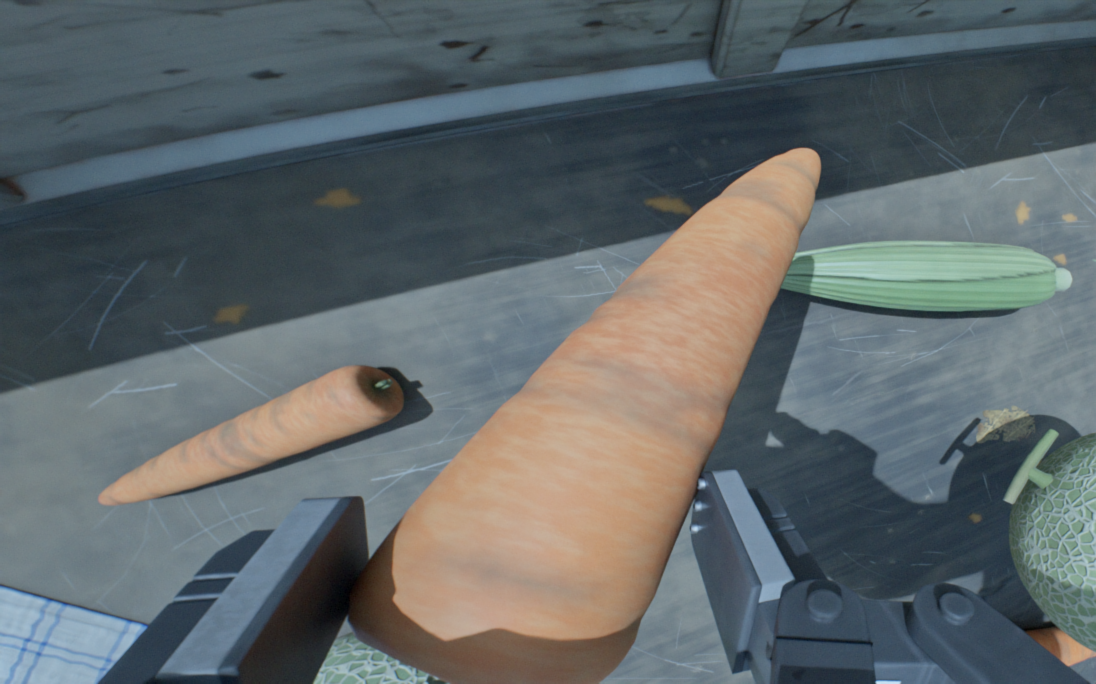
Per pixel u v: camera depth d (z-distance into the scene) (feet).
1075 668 1.507
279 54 0.583
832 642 0.199
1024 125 1.272
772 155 1.068
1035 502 0.846
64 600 0.718
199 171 0.756
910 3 0.926
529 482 0.250
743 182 0.467
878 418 1.201
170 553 0.772
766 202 0.440
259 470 0.813
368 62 0.662
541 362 0.954
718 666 1.119
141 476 0.695
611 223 0.976
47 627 0.704
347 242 0.835
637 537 0.265
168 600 0.772
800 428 1.139
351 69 0.667
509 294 0.927
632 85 0.940
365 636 0.213
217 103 0.643
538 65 0.813
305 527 0.212
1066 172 1.327
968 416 1.286
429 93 0.802
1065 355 1.375
